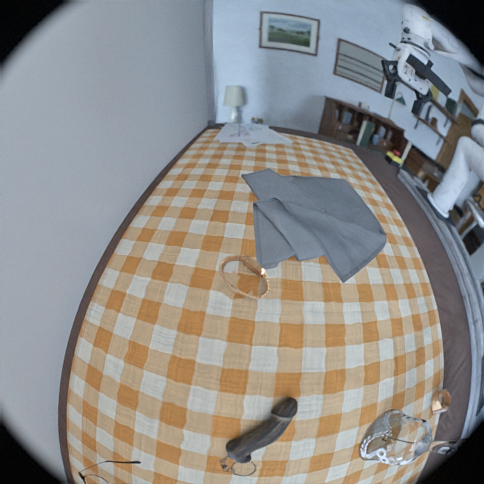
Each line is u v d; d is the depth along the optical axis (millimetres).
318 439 99
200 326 199
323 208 334
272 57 848
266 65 921
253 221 310
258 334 195
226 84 1112
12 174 58
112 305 204
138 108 258
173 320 201
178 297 221
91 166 197
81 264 207
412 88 137
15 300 72
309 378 155
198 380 157
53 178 129
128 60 155
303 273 246
